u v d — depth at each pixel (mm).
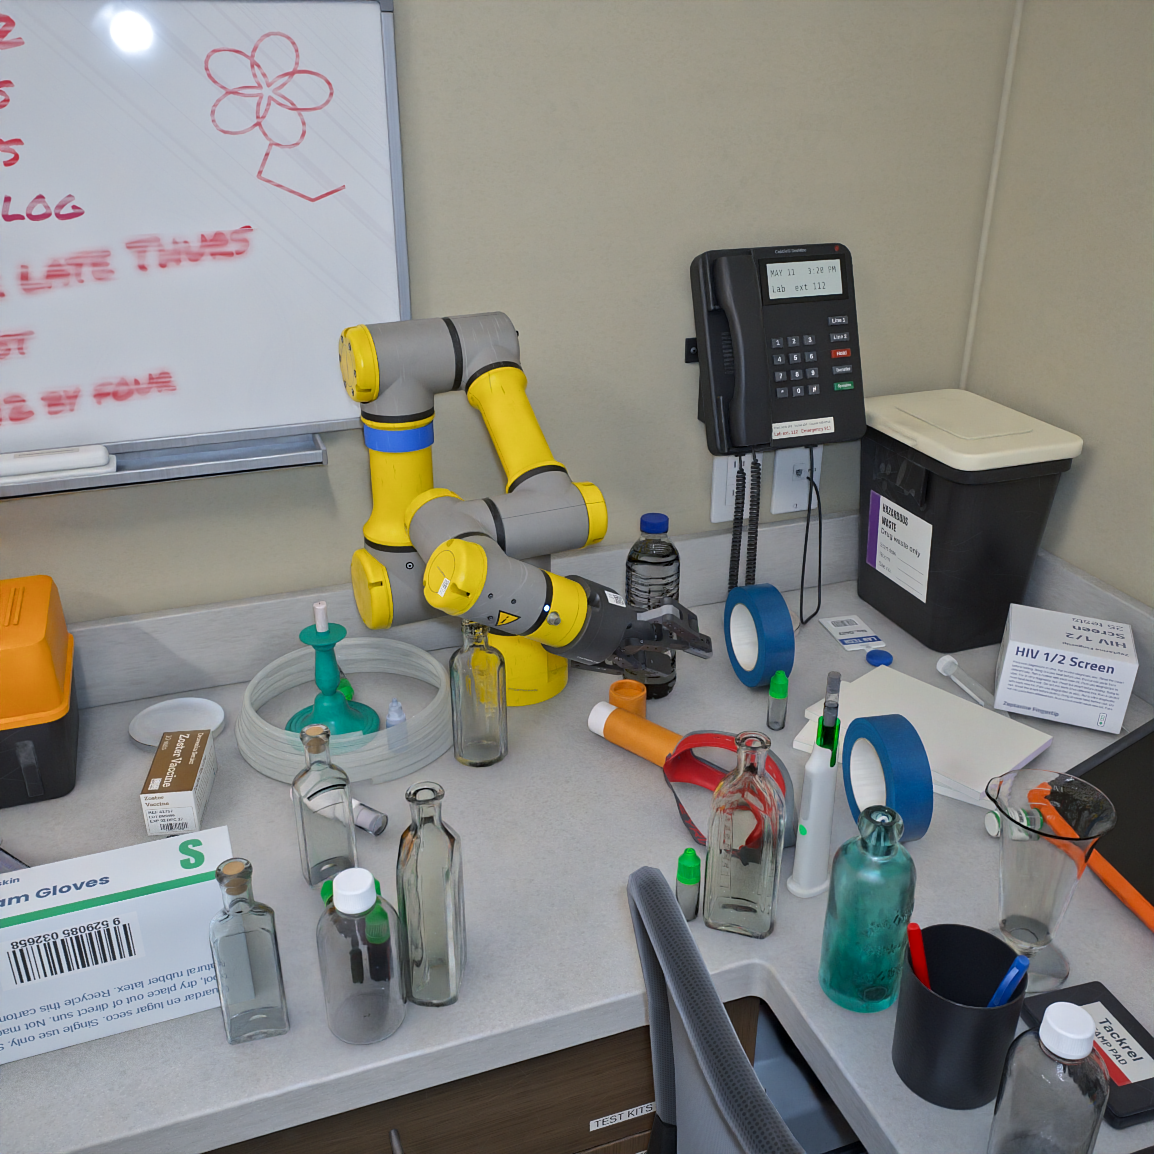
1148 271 1233
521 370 1142
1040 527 1354
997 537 1337
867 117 1345
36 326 1117
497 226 1247
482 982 909
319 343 1217
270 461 1188
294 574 1329
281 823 1095
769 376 1338
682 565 1485
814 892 999
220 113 1097
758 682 1290
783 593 1557
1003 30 1359
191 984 867
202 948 858
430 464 1171
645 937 736
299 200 1153
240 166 1122
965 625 1387
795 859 997
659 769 1177
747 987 941
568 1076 946
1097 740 1226
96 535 1233
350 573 1352
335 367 1233
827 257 1350
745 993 943
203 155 1107
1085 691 1223
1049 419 1406
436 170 1201
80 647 1255
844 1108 836
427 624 1391
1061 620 1289
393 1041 855
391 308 1228
